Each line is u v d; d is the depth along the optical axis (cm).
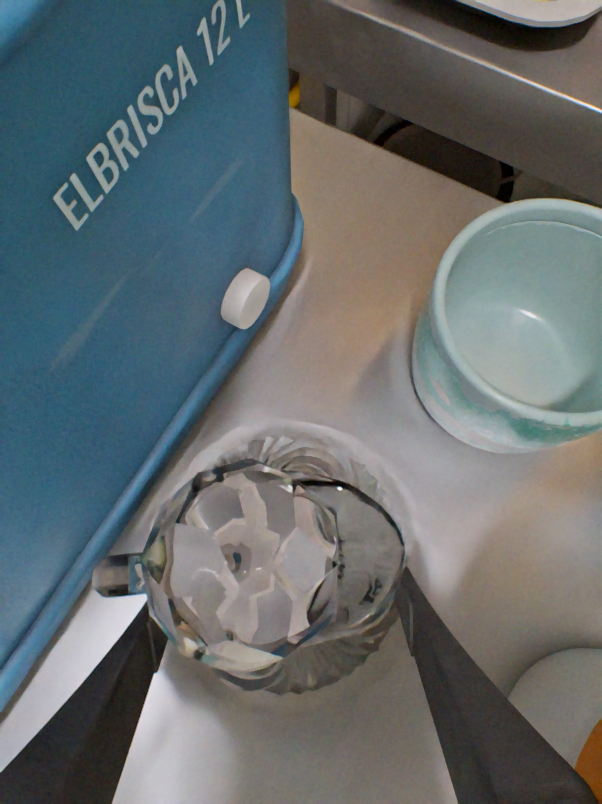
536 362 22.8
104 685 13.2
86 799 11.3
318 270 25.5
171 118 11.1
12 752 20.2
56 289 10.6
